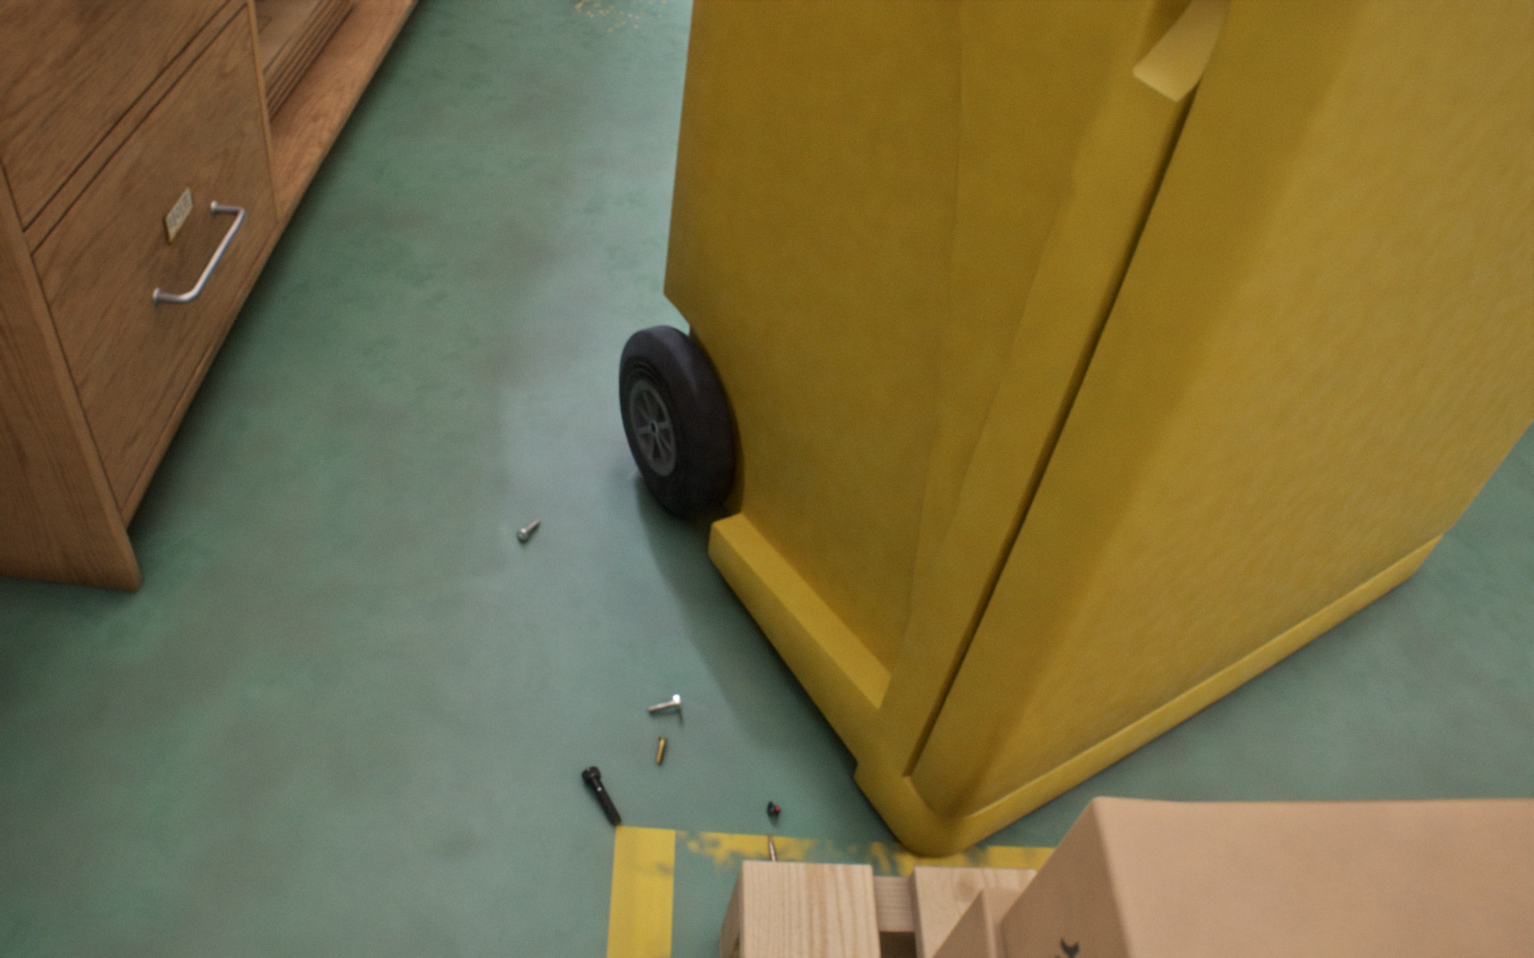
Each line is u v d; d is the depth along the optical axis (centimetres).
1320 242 54.0
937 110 69.6
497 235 152.5
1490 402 94.4
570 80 189.5
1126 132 53.2
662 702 102.4
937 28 67.3
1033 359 63.8
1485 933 42.2
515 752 96.5
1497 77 52.9
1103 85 53.5
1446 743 110.0
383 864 87.2
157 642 98.8
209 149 108.9
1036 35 58.3
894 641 92.1
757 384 100.3
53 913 79.5
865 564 92.8
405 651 102.4
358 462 118.7
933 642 81.0
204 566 105.8
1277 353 60.0
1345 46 43.7
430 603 106.7
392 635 103.4
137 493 100.6
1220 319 53.7
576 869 89.5
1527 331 86.5
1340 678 114.9
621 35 205.8
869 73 74.4
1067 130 58.5
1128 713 92.7
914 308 77.6
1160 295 54.4
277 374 126.8
